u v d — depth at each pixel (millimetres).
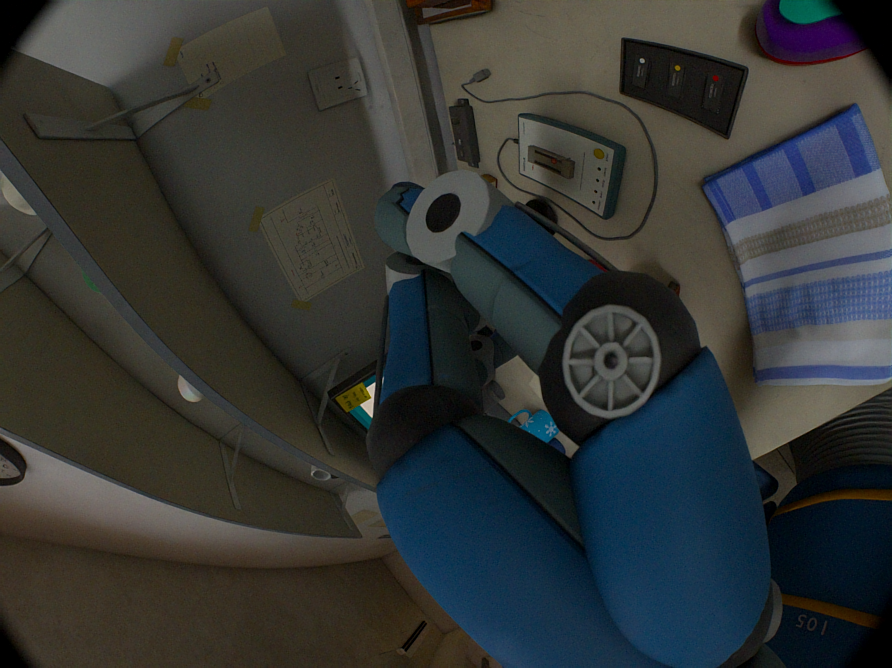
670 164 158
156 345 159
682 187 162
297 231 420
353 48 217
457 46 232
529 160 293
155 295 166
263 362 455
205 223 291
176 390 405
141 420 283
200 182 241
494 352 187
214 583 900
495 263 57
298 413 497
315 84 238
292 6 106
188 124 160
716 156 102
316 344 607
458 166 485
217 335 304
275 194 348
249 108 211
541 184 321
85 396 147
